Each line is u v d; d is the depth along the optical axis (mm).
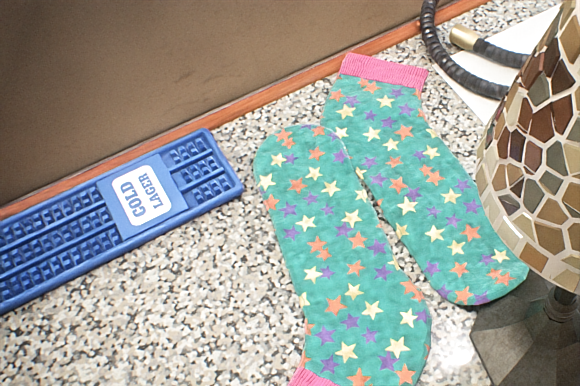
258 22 1785
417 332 528
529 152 288
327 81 677
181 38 1688
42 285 549
